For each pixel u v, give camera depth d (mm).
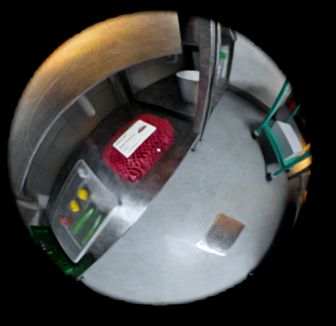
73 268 180
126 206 396
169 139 416
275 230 255
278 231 232
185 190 585
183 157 461
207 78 233
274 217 321
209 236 428
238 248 322
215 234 426
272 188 437
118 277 303
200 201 541
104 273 311
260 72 431
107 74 92
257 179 511
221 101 910
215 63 215
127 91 679
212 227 453
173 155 472
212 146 684
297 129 559
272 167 507
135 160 363
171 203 563
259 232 322
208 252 372
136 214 377
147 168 420
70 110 439
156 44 99
